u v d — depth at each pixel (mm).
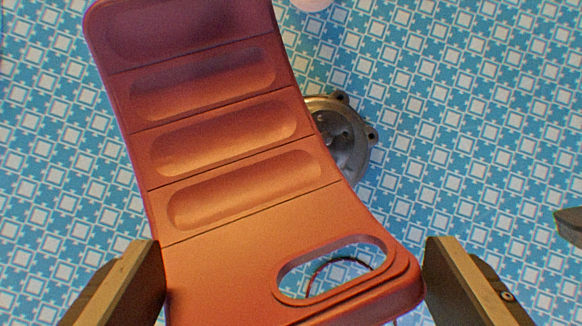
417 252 439
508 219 446
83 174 426
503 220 446
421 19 456
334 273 433
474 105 452
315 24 449
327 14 451
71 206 423
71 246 421
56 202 423
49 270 418
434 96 451
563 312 442
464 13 459
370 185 441
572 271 446
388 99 448
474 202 445
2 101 427
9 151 424
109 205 425
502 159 450
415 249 439
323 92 445
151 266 103
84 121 430
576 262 447
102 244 423
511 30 460
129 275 92
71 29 435
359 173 414
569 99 458
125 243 424
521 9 462
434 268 104
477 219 444
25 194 422
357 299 100
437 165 446
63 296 417
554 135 455
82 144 428
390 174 443
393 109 447
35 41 433
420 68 452
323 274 432
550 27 463
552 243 447
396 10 455
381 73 449
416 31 454
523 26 461
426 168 445
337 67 447
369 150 432
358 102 446
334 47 449
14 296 415
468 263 95
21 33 432
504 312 80
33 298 416
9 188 422
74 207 424
